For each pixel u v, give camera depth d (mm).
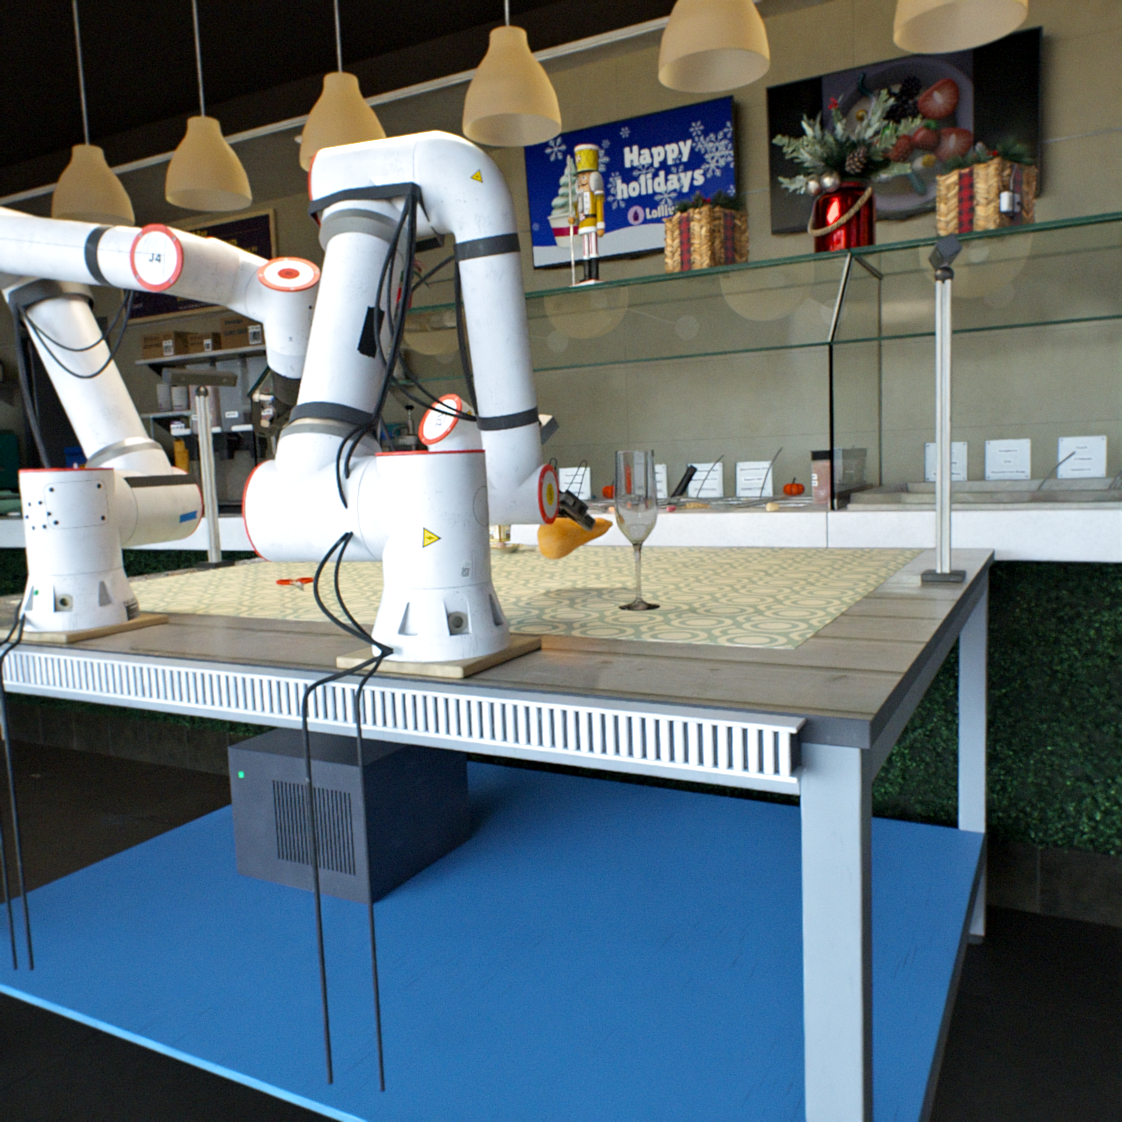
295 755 1738
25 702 3666
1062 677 1960
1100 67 3308
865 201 2278
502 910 1644
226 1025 1337
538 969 1450
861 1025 780
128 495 1341
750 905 1626
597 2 3951
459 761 1919
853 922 773
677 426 4185
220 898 1735
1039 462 3534
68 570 1266
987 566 1723
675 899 1659
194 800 2951
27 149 5560
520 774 2350
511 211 1146
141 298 6714
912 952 1454
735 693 835
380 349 1081
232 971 1480
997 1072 1528
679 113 3905
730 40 2295
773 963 1439
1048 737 1997
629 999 1360
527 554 2117
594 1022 1308
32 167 5739
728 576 1607
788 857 1810
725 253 2460
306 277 1251
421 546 971
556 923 1591
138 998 1415
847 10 3670
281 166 5431
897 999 1333
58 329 1410
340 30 4208
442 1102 1157
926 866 1747
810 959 794
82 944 1586
